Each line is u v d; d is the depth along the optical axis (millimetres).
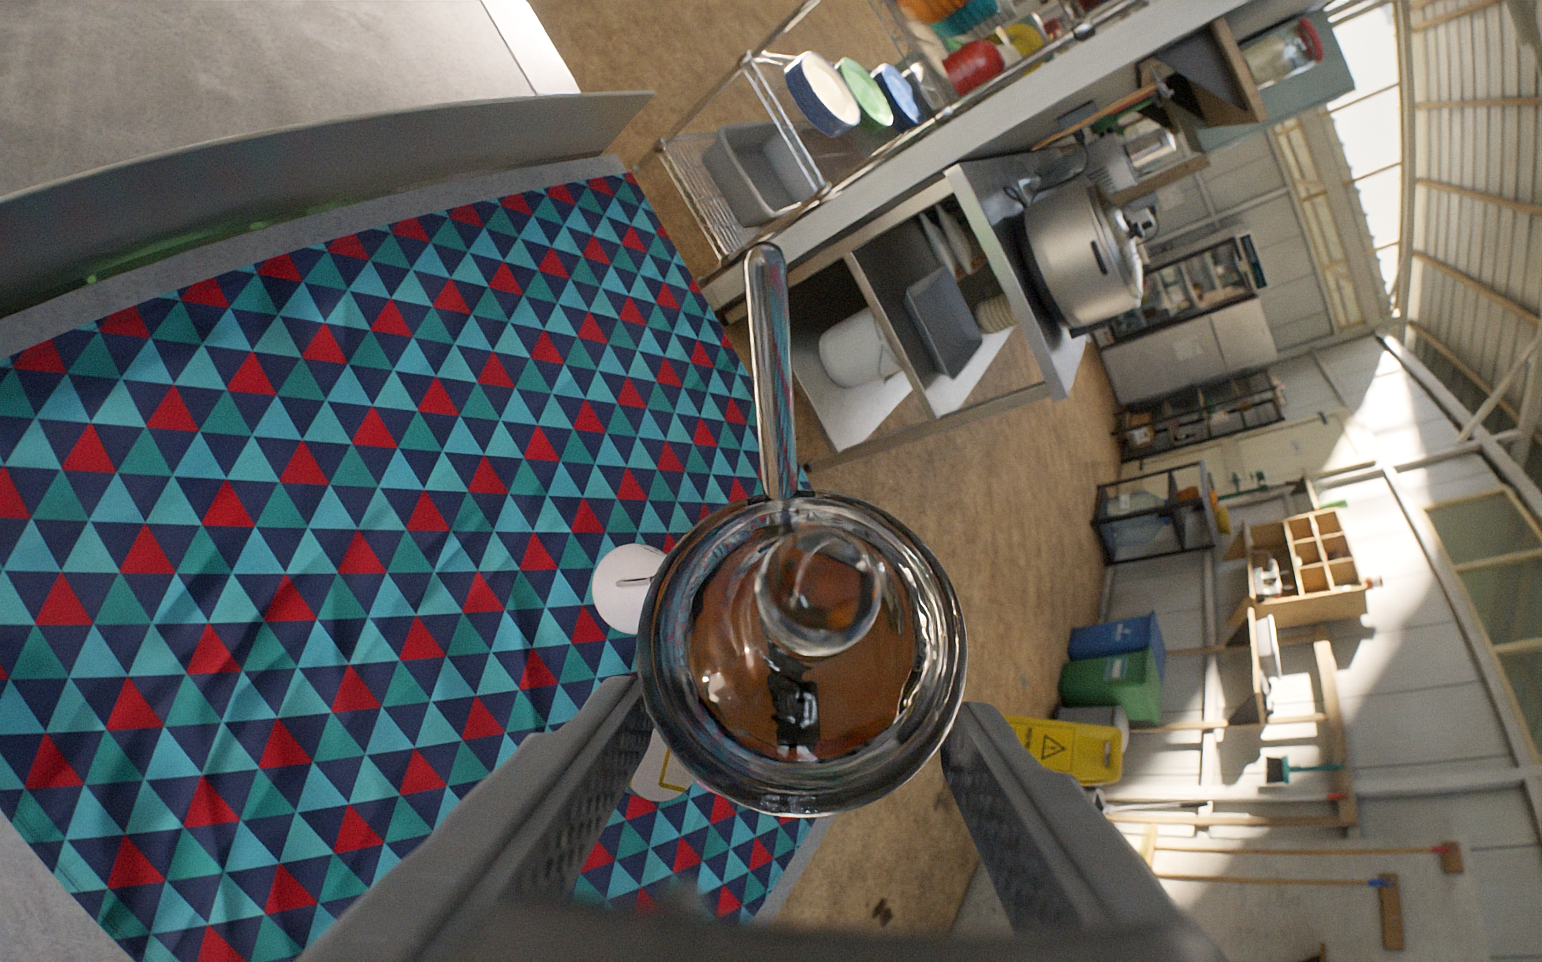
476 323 370
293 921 219
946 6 1156
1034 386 1419
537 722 336
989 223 1274
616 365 441
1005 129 1143
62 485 197
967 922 1951
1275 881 1706
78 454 204
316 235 306
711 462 485
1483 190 2847
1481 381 3155
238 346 266
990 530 2886
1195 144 1897
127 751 193
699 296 522
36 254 184
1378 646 2327
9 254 171
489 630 331
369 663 281
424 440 330
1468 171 3006
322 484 285
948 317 1846
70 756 176
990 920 1909
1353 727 2103
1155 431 5517
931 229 1878
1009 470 3250
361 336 316
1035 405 3882
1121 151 1906
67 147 210
